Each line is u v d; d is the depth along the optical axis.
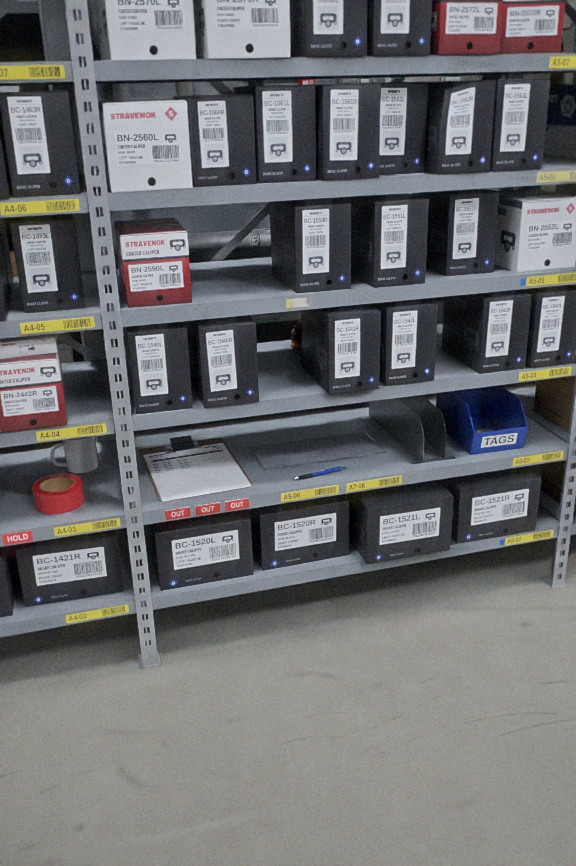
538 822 1.552
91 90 1.495
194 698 1.893
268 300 1.741
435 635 2.088
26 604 1.912
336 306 1.789
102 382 1.967
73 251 1.644
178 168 1.590
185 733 1.791
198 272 1.998
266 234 3.456
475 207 1.843
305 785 1.649
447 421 2.199
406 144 1.748
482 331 1.914
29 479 2.015
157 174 1.584
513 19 1.693
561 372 2.015
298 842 1.524
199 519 1.958
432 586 2.293
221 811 1.594
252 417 3.513
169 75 1.525
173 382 1.758
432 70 1.655
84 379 1.991
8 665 2.020
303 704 1.866
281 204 1.791
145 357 1.721
